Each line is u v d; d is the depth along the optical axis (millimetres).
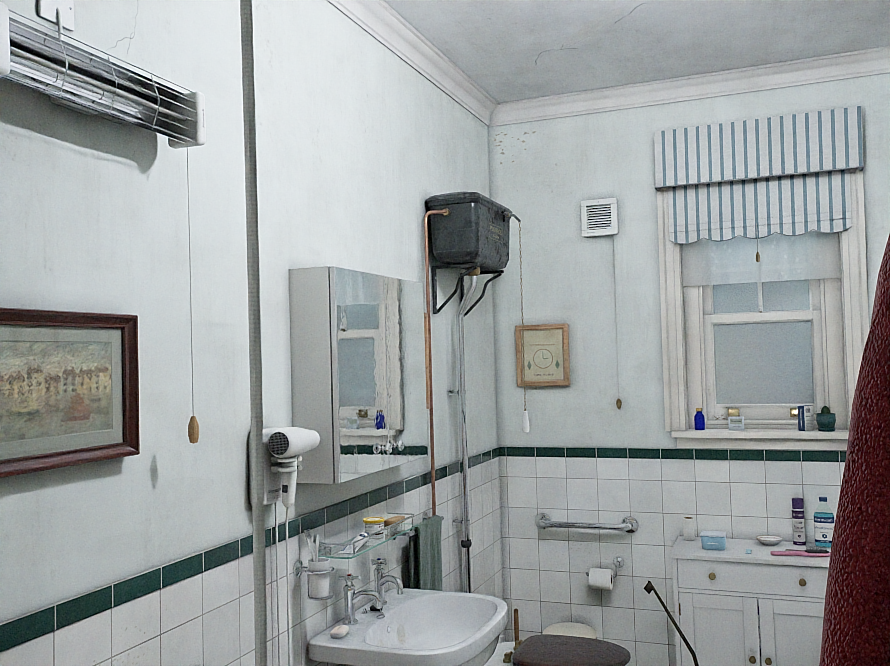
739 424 3940
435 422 3549
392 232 3216
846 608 446
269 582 2353
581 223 4150
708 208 3950
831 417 3781
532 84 4000
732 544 3793
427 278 3438
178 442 2031
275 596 2379
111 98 1703
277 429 2271
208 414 2141
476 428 4028
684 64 3795
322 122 2743
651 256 4071
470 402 3962
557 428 4220
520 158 4307
